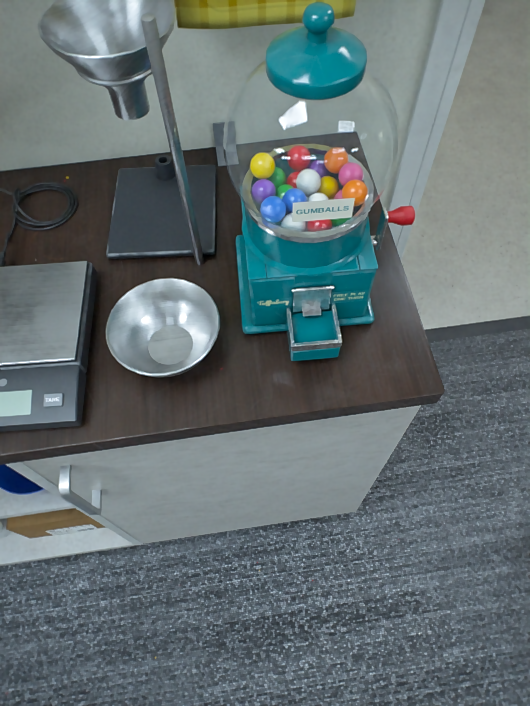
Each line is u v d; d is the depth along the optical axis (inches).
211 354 23.49
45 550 45.78
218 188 28.55
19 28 23.34
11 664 44.94
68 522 42.98
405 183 34.46
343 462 32.42
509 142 75.53
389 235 26.66
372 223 27.08
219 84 27.02
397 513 50.42
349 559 48.49
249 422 22.04
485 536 49.23
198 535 49.82
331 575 47.85
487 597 46.70
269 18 21.17
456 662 44.33
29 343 22.37
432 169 73.17
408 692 43.36
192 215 22.95
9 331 22.69
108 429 21.84
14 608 47.07
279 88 15.12
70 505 35.12
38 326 22.78
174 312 23.91
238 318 24.40
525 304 61.85
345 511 46.55
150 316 23.76
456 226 67.98
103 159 29.90
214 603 46.93
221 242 26.67
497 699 42.99
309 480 35.12
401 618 46.03
